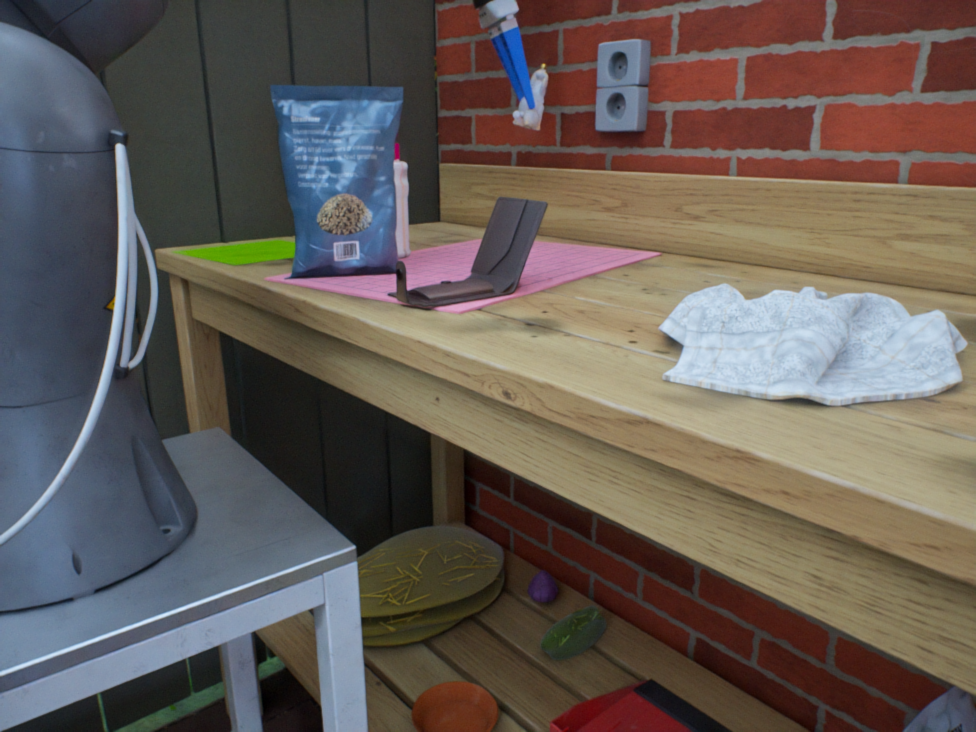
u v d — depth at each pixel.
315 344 0.849
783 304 0.532
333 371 0.829
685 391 0.512
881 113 0.863
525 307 0.759
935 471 0.391
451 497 1.587
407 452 1.611
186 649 0.614
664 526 0.507
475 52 1.355
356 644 0.719
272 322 0.926
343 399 1.476
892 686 0.990
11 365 0.579
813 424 0.454
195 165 1.198
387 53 1.372
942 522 0.347
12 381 0.583
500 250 0.831
